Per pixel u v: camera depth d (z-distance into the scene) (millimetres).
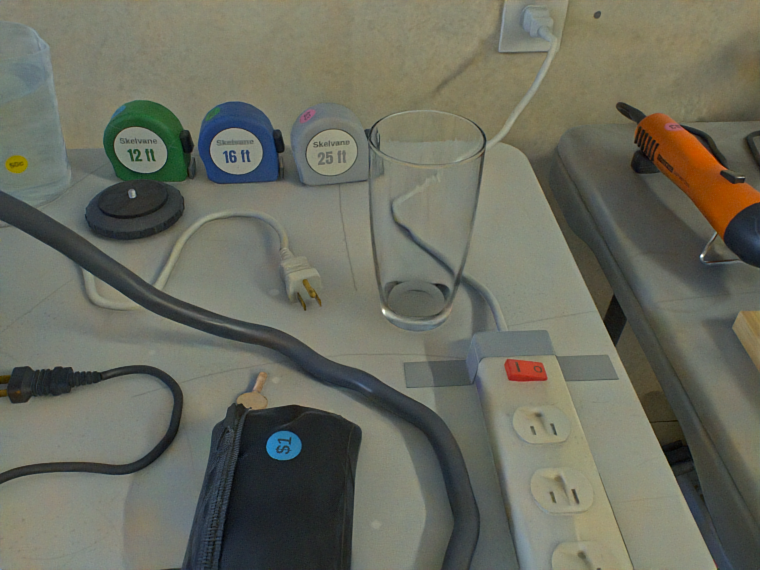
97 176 687
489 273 578
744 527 428
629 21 777
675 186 689
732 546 442
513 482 393
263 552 337
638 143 682
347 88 805
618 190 681
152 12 736
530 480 392
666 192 680
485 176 698
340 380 471
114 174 690
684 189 624
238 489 362
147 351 503
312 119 637
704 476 473
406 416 447
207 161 658
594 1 760
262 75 788
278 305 544
